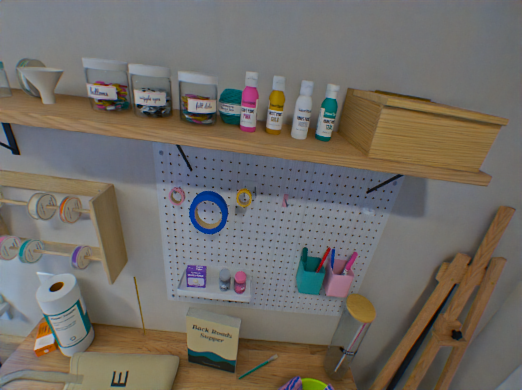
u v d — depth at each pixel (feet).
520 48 1.712
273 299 2.823
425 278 2.761
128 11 1.648
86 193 2.249
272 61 1.782
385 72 1.804
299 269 2.493
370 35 1.699
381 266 2.678
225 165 2.077
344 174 2.105
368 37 1.704
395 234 2.479
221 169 2.115
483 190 2.243
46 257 2.666
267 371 2.938
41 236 2.533
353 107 1.676
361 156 1.429
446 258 2.624
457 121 1.338
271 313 3.043
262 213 2.291
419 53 1.743
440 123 1.343
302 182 2.143
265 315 3.062
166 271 2.638
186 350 3.029
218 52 1.758
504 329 2.910
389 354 3.449
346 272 2.455
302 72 1.813
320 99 1.897
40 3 1.624
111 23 1.679
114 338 3.029
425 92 1.863
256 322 3.126
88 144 2.076
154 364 2.670
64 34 1.709
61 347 2.693
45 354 2.750
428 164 1.455
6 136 2.034
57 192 2.249
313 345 3.300
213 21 1.673
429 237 2.495
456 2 1.600
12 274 2.796
